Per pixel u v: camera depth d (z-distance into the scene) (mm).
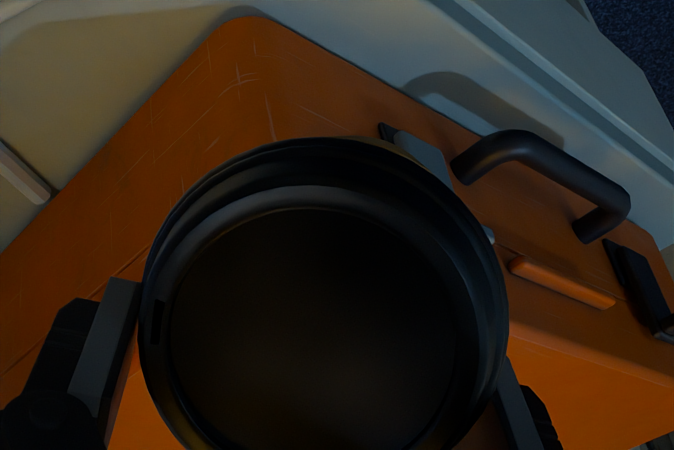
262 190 135
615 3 1619
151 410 446
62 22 424
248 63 409
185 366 144
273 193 135
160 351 142
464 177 485
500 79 517
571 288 496
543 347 468
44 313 484
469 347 138
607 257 589
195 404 146
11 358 500
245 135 387
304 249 139
